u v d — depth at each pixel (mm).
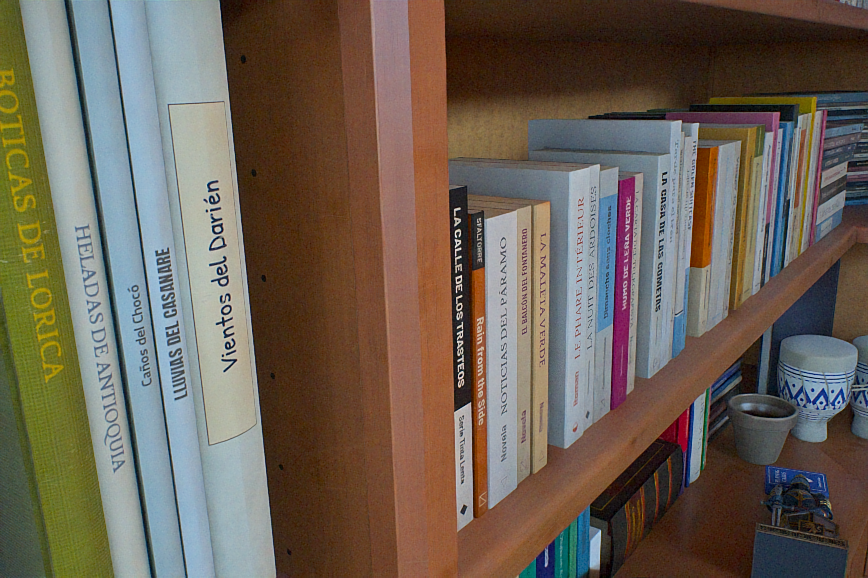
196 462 277
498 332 449
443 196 321
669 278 669
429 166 311
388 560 351
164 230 253
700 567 1073
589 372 563
